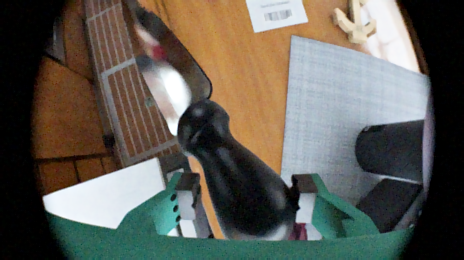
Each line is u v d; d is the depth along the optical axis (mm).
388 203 245
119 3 1222
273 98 302
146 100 1218
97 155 1000
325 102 306
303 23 313
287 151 297
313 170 298
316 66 308
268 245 52
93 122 1027
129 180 436
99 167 959
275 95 303
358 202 301
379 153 248
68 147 768
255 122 298
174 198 88
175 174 100
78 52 1042
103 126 1153
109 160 1077
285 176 295
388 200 249
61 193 421
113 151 1169
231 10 306
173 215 89
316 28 315
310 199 85
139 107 1197
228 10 306
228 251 51
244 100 299
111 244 51
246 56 303
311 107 304
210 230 982
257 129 298
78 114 908
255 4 308
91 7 1208
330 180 299
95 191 429
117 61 1202
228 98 297
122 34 1214
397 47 326
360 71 314
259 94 301
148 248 51
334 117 306
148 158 1183
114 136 1110
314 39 313
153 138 1193
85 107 987
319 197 82
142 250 50
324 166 300
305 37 312
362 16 324
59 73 820
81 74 1026
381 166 250
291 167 296
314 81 307
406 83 321
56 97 764
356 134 307
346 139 305
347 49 314
